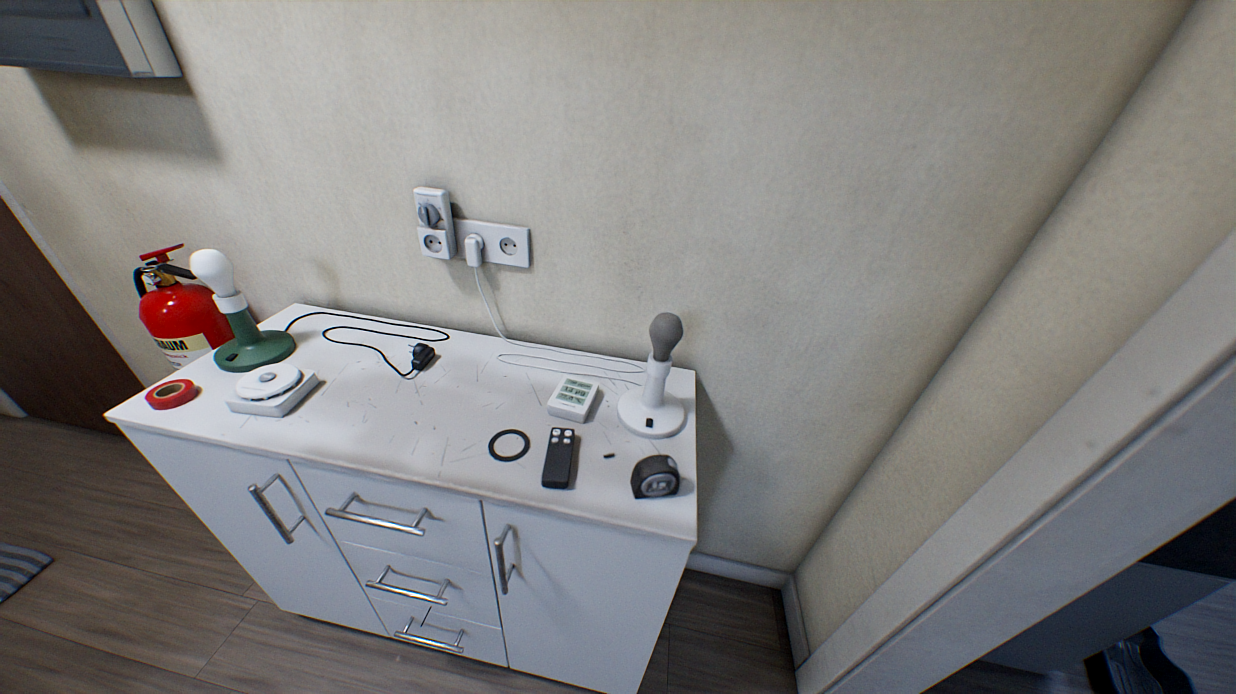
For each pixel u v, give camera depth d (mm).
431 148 745
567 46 620
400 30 649
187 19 698
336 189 827
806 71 585
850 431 934
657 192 715
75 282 1135
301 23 669
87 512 1379
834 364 844
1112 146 554
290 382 710
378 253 896
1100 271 544
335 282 965
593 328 904
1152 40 504
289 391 711
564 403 738
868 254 709
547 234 798
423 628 997
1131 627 1003
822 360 844
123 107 811
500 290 892
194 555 1293
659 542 599
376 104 719
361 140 761
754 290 784
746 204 699
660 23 584
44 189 967
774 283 769
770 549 1245
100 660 1062
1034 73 542
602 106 656
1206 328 416
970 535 657
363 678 1074
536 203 766
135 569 1247
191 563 1273
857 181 650
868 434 930
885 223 677
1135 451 474
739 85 608
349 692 1049
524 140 707
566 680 1021
